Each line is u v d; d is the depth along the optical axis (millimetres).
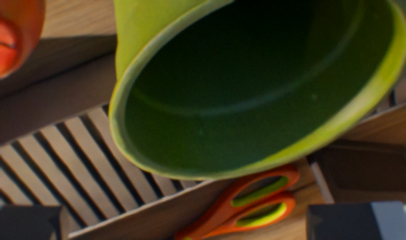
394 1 303
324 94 370
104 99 440
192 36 389
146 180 514
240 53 388
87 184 497
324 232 124
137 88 347
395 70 342
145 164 340
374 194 587
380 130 616
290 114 375
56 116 441
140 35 298
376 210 130
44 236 125
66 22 427
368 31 350
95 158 478
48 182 533
